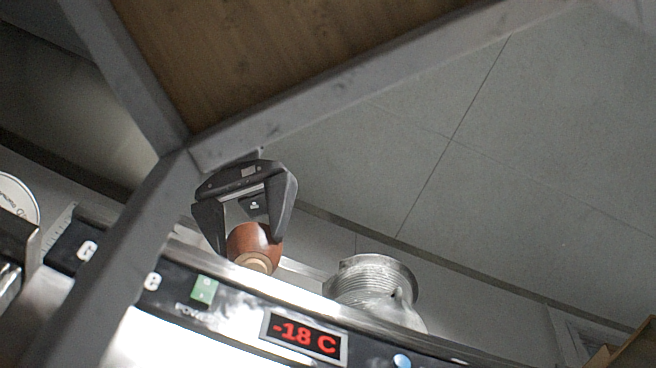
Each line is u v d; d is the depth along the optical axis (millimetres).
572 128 1703
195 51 389
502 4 344
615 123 1695
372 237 1790
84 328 231
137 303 428
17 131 1300
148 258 303
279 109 380
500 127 1701
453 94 1654
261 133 389
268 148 1712
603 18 1536
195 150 396
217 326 448
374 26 379
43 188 1242
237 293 494
